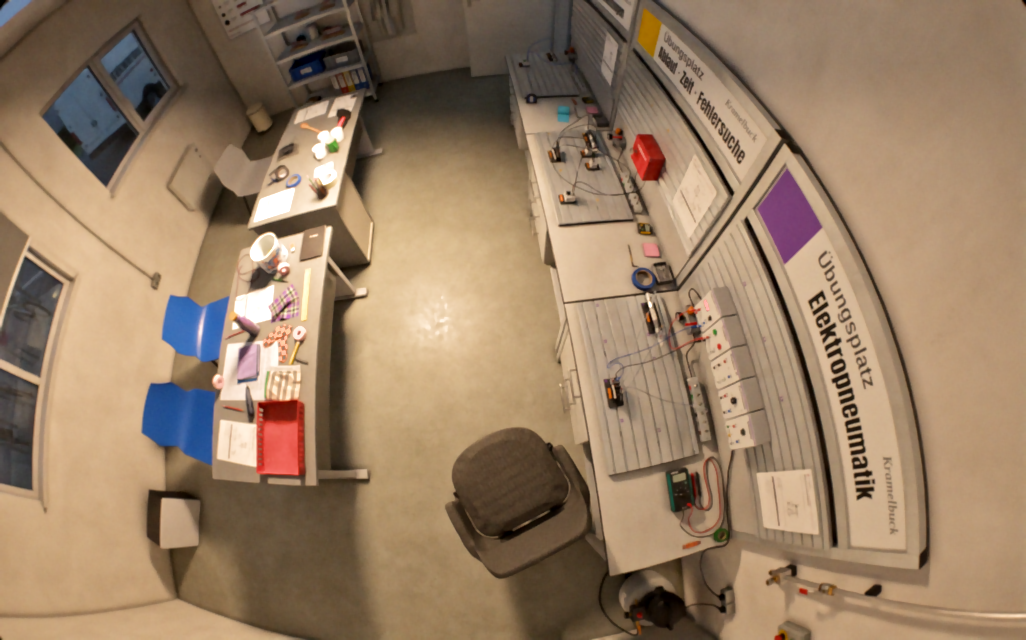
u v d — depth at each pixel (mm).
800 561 793
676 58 1145
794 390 843
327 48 3030
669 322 1554
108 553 1037
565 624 1660
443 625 1663
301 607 1649
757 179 921
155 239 2134
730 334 1093
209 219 2929
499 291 2503
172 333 1659
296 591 1695
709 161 1129
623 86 1674
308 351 1586
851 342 638
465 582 1782
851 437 629
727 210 1109
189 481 1938
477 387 2250
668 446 1328
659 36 1201
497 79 3578
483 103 3376
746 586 1081
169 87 1998
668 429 1354
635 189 1859
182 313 1778
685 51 1066
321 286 1722
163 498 1524
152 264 2110
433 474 2044
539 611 1702
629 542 1204
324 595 1703
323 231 1848
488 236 2684
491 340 2368
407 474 2043
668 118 1321
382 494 1992
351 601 1701
